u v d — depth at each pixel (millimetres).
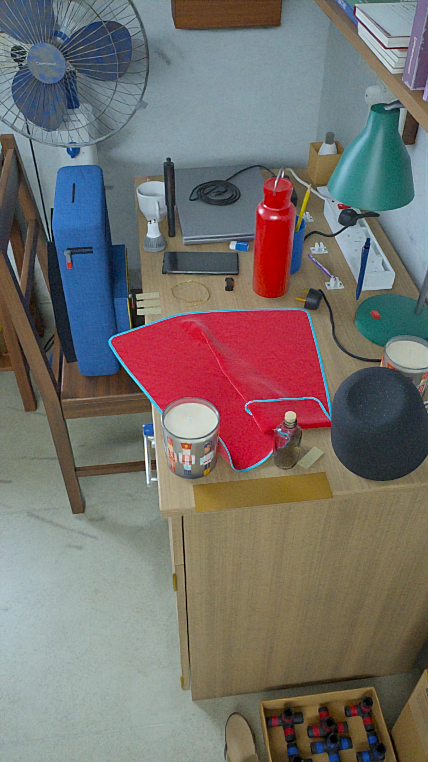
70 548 1736
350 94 1680
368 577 1166
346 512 1011
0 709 1444
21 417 2075
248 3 1631
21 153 1944
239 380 1100
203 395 1092
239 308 1266
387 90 1349
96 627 1580
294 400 1080
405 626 1329
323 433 1035
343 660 1410
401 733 1313
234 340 1194
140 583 1665
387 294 1271
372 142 950
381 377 888
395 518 1041
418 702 1205
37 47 1409
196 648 1276
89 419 2071
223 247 1421
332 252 1410
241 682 1422
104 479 1901
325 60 1867
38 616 1599
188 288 1311
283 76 1886
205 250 1411
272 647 1318
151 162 2014
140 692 1472
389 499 1002
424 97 798
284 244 1205
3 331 1862
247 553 1058
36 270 2228
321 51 1852
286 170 1684
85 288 1379
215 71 1853
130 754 1381
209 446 926
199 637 1245
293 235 1215
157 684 1485
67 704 1453
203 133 1972
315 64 1874
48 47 1408
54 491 1869
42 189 2030
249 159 2048
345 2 1059
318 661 1396
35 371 1434
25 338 1369
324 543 1066
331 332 1216
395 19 889
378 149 949
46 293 2297
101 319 1439
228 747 1374
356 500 992
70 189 1391
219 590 1130
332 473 978
